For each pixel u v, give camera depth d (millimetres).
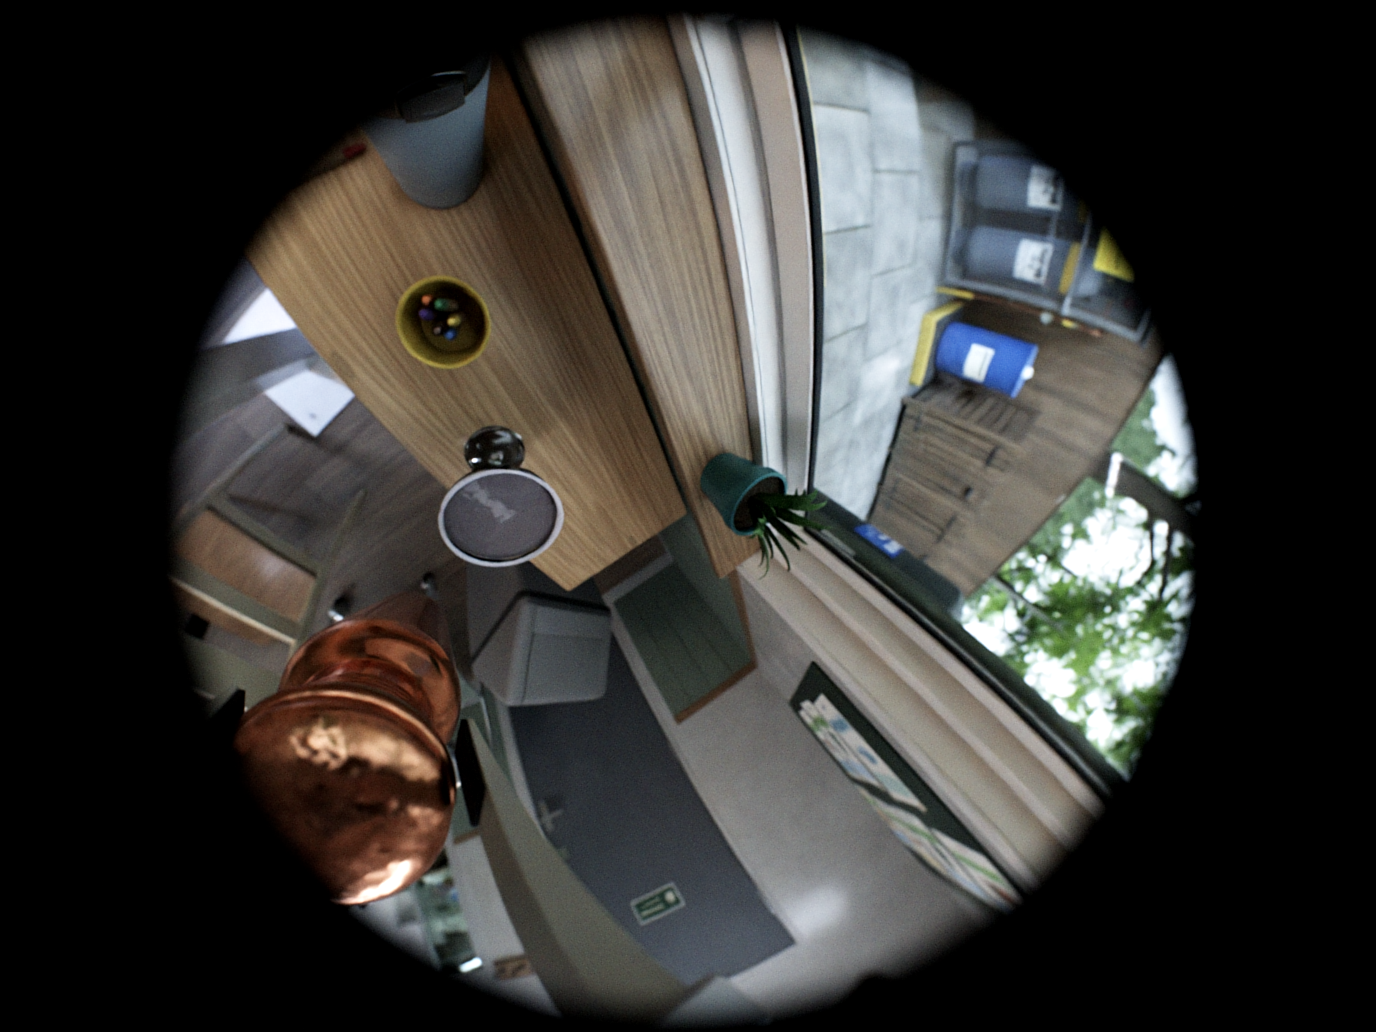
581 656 856
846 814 911
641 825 1066
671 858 954
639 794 1156
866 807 904
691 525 738
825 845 858
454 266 227
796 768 1081
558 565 542
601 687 889
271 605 496
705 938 711
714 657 1493
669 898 843
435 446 320
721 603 1132
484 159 177
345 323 198
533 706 1549
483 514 252
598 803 1159
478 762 60
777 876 826
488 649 776
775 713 1251
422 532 1070
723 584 838
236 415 481
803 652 532
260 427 549
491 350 296
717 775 1143
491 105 144
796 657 603
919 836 493
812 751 1107
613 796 1170
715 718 1306
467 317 261
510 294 272
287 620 418
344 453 759
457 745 71
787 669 772
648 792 1155
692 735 1280
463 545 257
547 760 1335
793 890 775
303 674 65
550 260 270
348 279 178
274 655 872
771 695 1307
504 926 790
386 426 275
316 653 70
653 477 539
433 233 198
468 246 222
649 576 1926
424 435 306
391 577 1085
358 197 140
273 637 528
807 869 816
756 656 1207
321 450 707
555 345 330
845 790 971
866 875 737
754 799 1045
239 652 743
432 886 2404
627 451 477
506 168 192
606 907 845
